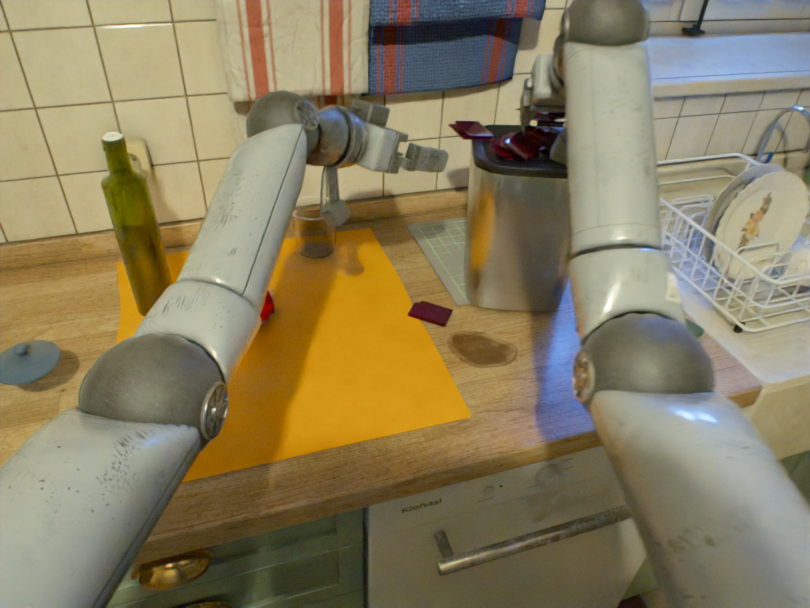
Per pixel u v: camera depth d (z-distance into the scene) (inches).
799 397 36.22
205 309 17.82
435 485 29.36
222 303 18.16
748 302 39.45
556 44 22.31
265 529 27.23
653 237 18.67
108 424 14.30
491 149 34.94
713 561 11.40
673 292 17.97
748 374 34.76
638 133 19.06
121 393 15.00
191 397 15.59
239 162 21.40
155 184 40.32
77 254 41.21
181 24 34.98
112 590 12.41
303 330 36.41
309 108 23.44
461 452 29.60
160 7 34.11
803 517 11.65
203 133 39.27
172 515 26.25
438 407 31.86
